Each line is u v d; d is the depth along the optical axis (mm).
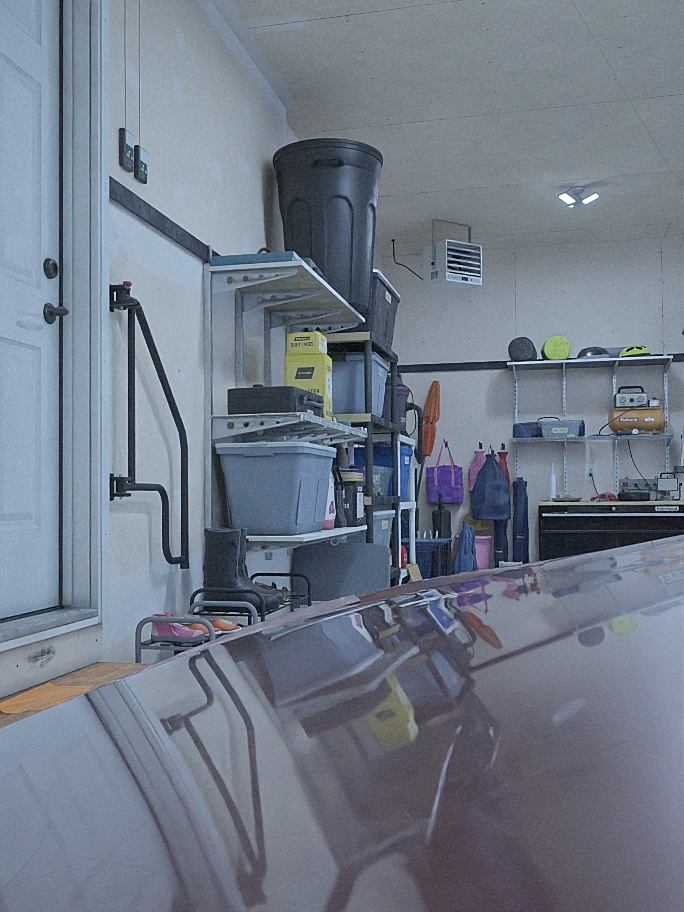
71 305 2840
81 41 2868
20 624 2457
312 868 159
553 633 342
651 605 357
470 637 383
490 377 7953
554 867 137
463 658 333
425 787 189
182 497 3412
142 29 3248
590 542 7213
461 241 7725
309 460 3791
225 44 4095
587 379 7763
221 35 4046
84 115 2858
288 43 4307
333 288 4444
